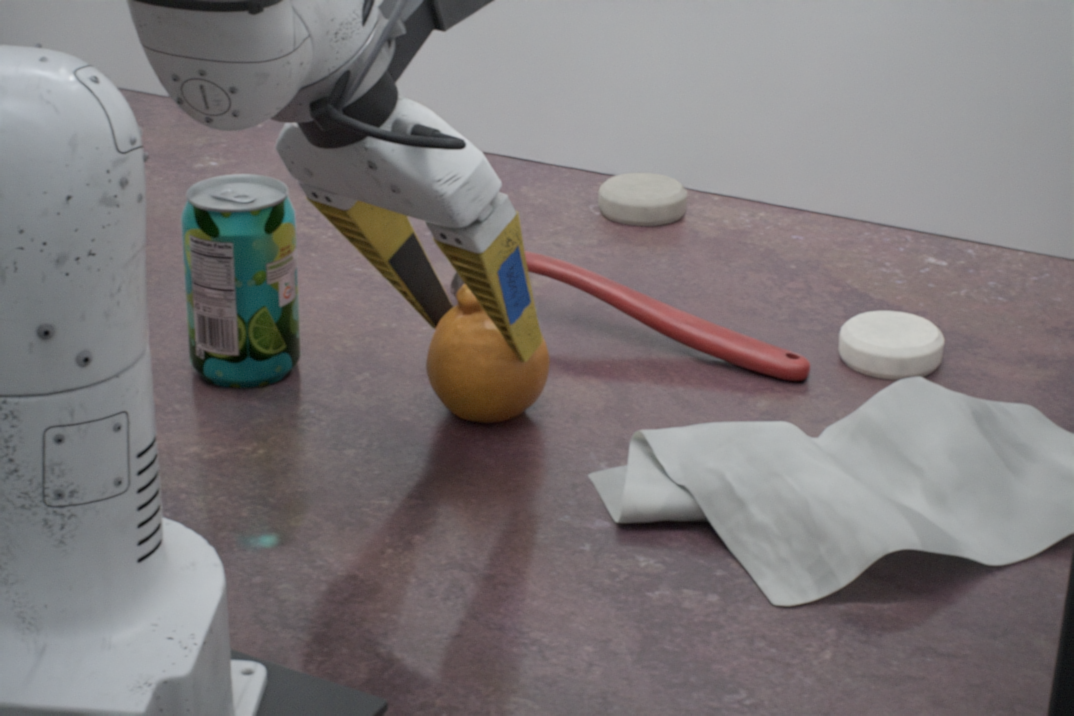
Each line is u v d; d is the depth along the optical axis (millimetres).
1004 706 875
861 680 895
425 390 1174
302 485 1065
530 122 1540
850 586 971
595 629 935
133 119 668
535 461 1092
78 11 1720
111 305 669
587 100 1509
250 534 1016
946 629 934
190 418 1138
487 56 1538
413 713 872
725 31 1435
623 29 1473
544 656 914
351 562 991
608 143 1513
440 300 1144
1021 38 1330
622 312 1281
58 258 647
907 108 1388
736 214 1446
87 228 649
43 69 648
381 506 1044
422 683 893
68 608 698
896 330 1207
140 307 688
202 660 705
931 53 1365
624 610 951
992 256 1373
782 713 872
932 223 1409
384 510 1040
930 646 921
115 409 683
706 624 939
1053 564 989
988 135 1366
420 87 1577
